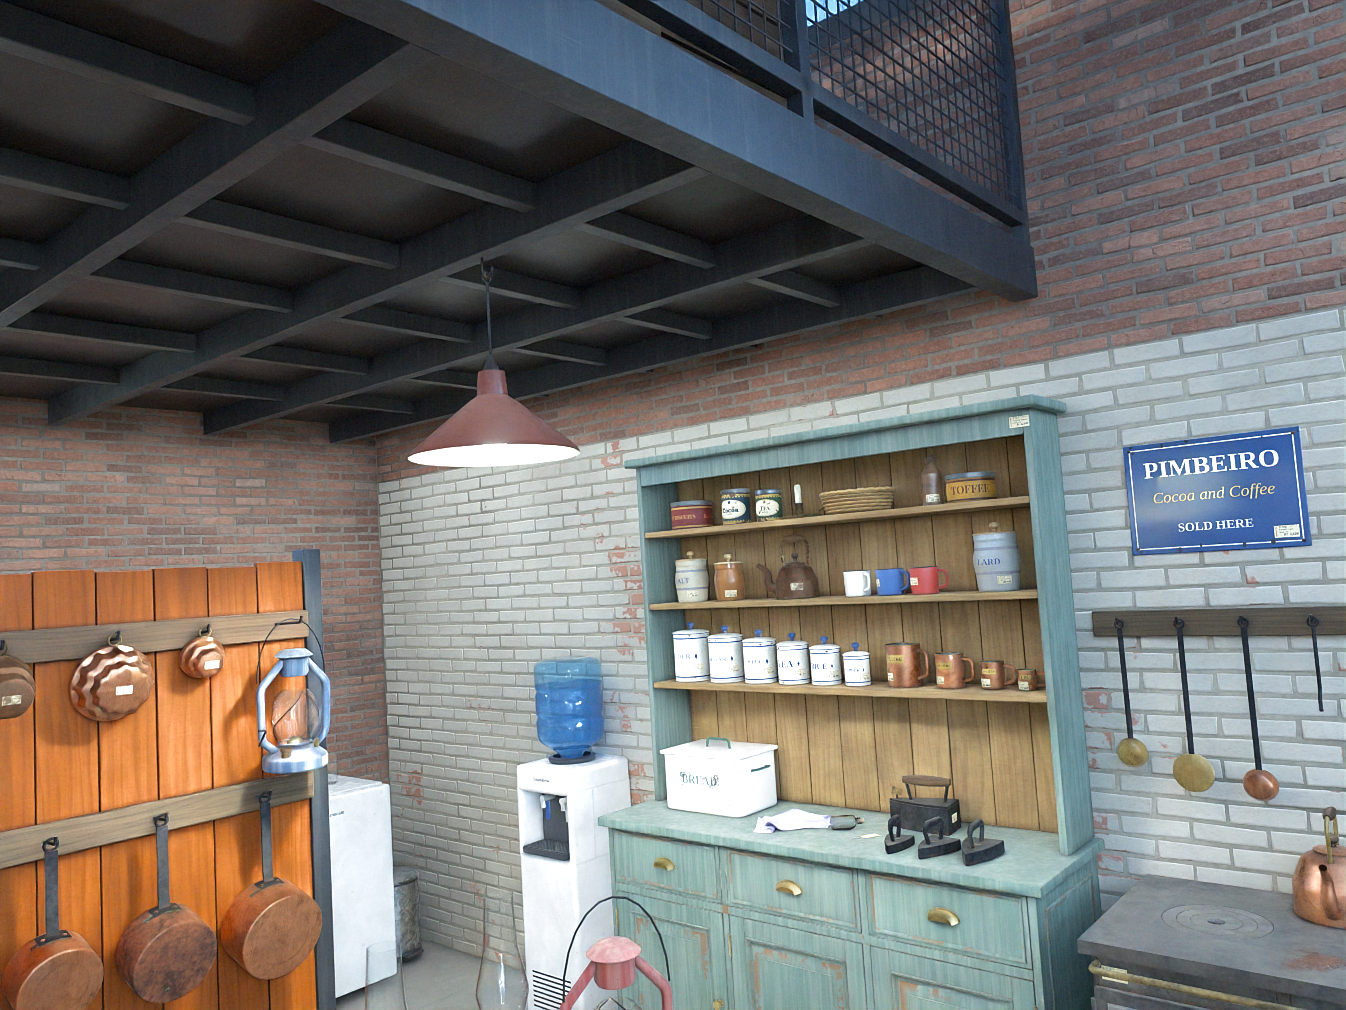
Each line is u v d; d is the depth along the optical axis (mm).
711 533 3542
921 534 3139
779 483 3491
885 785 3206
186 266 2513
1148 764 2718
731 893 3040
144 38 1491
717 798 3304
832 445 3122
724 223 2438
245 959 2289
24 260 2262
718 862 3078
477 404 2168
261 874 2463
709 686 3428
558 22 1478
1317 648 2427
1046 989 2443
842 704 3313
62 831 2125
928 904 2626
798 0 2036
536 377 3954
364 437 4816
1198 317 2656
